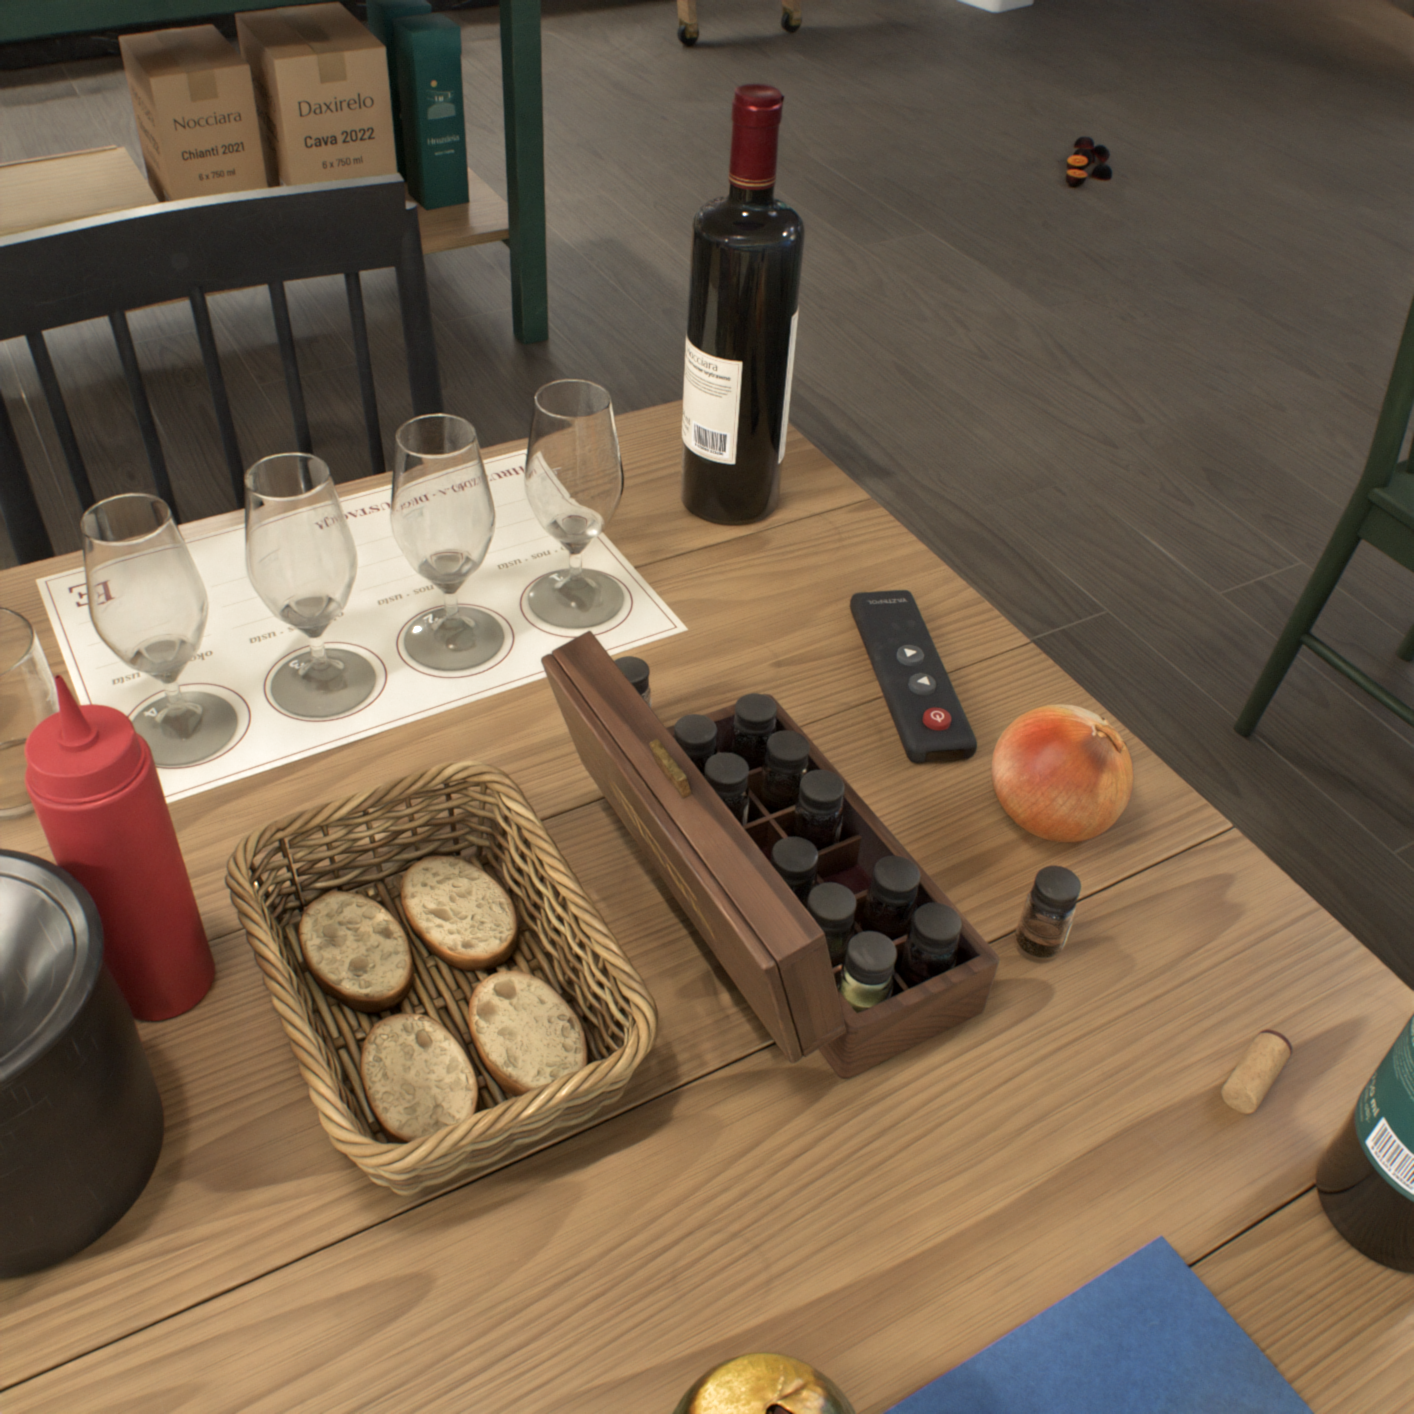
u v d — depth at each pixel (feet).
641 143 11.836
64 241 3.552
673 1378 1.877
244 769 2.687
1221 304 10.080
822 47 14.045
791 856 2.318
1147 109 13.174
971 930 2.296
